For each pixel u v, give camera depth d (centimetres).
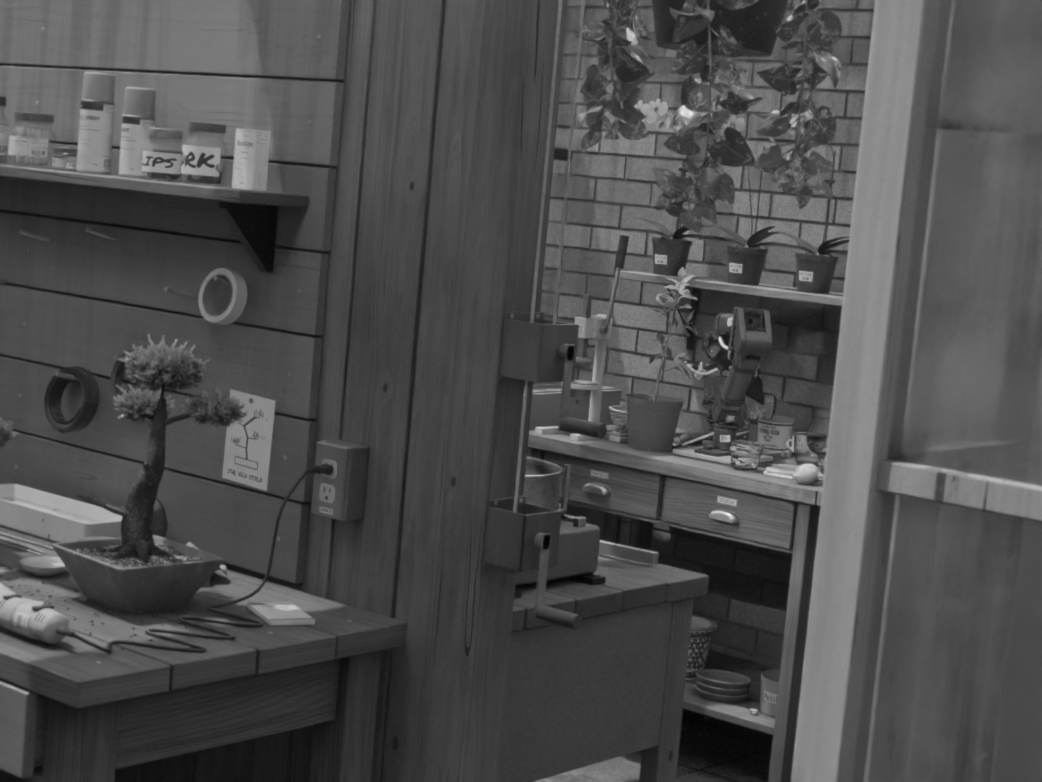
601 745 329.2
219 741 268.7
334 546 303.5
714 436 511.3
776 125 291.0
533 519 277.6
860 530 152.0
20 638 260.0
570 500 524.7
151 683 251.1
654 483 504.0
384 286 294.7
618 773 506.4
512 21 274.7
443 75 285.8
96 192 336.3
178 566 278.8
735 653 563.1
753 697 511.0
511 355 277.0
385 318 294.8
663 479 505.4
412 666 293.5
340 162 300.1
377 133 294.7
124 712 254.5
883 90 149.5
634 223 582.3
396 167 292.4
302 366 303.8
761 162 310.0
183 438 323.1
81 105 319.9
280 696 276.8
